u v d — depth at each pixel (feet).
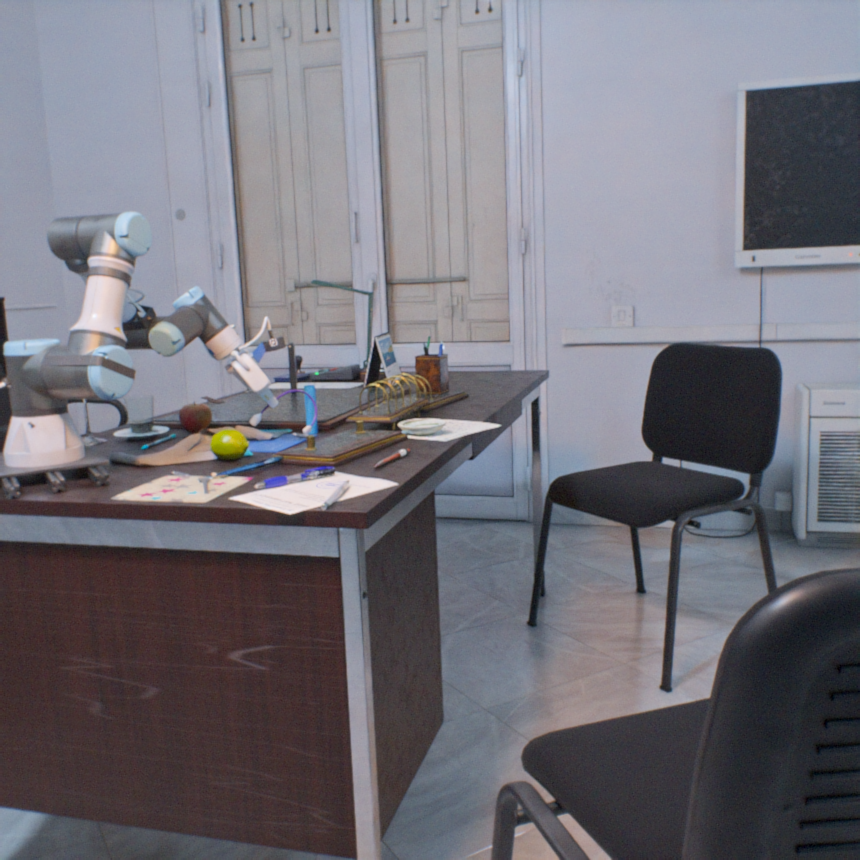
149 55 13.004
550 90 11.604
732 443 8.419
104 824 5.919
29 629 4.759
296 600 4.297
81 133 13.511
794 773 2.363
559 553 11.212
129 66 13.117
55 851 5.661
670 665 7.423
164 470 5.094
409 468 4.888
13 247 12.992
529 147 11.736
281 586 4.306
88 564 4.586
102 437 6.309
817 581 2.228
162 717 4.625
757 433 8.113
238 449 5.212
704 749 2.395
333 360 12.976
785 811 2.360
